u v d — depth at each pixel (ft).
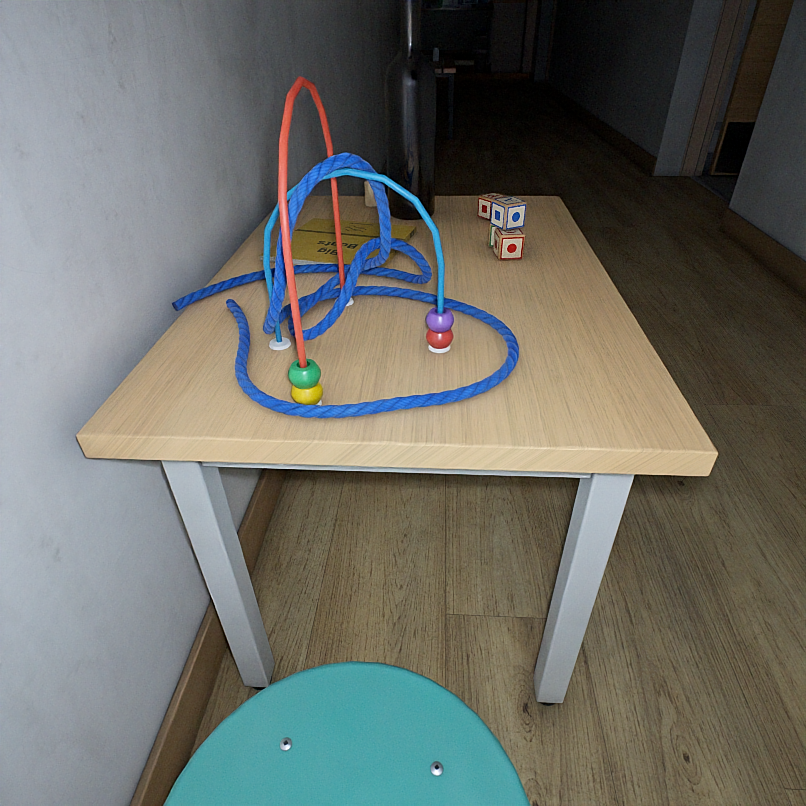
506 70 27.052
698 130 9.364
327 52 4.714
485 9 38.352
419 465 1.412
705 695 2.386
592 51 14.070
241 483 2.861
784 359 4.656
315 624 2.699
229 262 2.408
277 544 3.112
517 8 25.567
